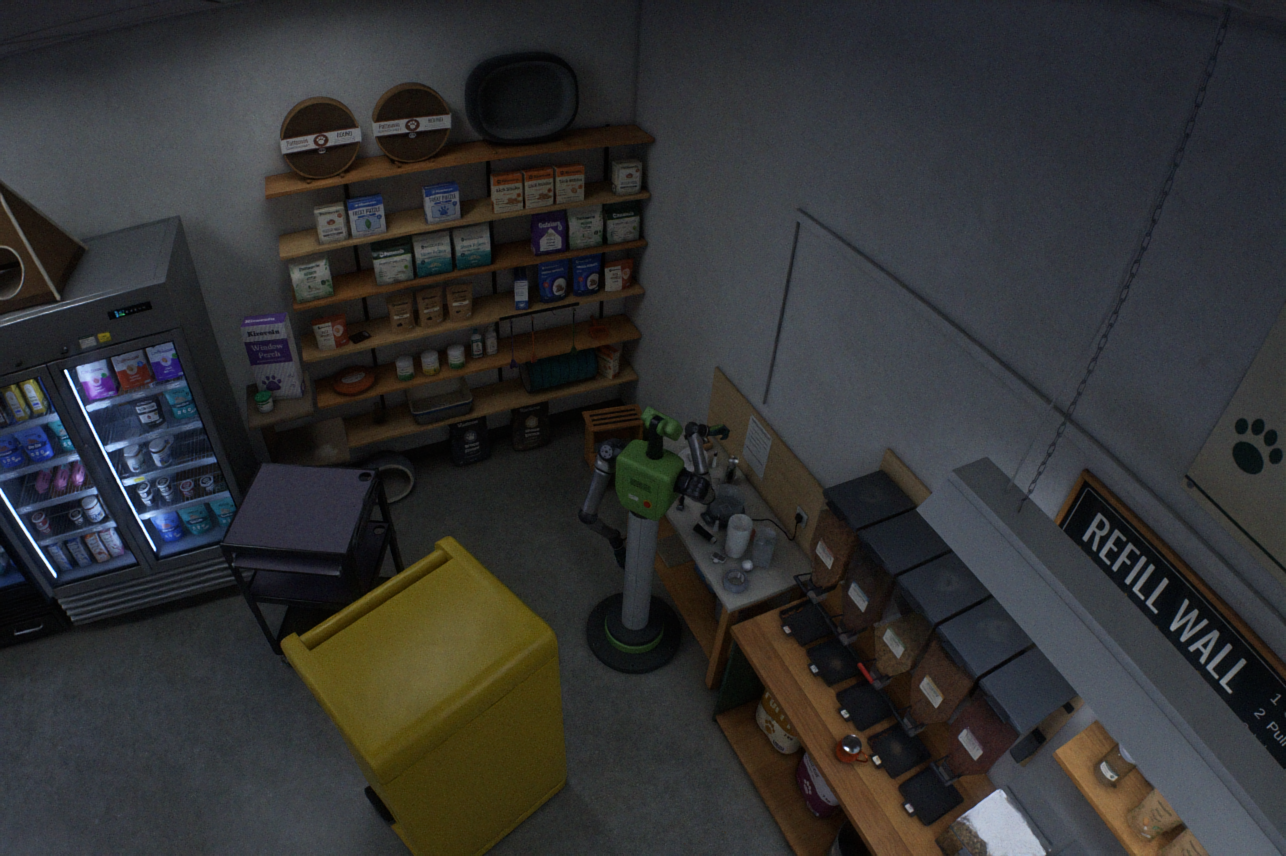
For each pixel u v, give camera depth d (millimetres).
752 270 3507
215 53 3034
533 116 3915
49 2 884
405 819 2464
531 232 4247
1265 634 1506
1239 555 1558
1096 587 1330
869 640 3172
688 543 3650
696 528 3671
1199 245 1499
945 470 2601
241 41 3057
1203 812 1018
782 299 3301
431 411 4615
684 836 3284
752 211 3371
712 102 3424
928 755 2726
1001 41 1864
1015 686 2136
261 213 3651
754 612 4056
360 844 3132
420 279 4045
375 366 4553
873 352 2833
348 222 3882
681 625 4234
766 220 3285
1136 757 1134
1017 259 2065
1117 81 1570
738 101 3221
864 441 3024
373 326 4283
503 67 3570
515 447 5257
